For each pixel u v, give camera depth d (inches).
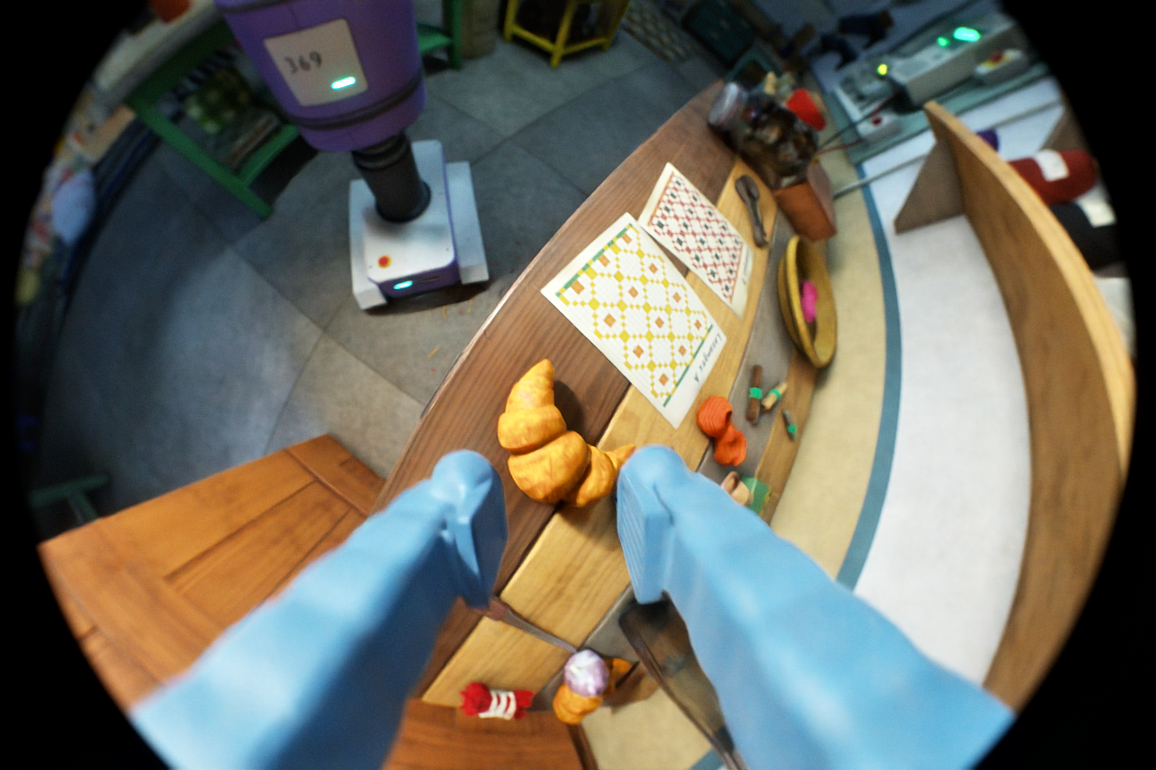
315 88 5.75
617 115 46.64
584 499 6.58
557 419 6.59
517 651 7.23
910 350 9.59
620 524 3.53
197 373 17.53
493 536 2.96
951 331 6.92
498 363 7.59
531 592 7.63
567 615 8.08
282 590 8.05
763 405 12.02
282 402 24.53
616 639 8.91
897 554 5.75
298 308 25.74
